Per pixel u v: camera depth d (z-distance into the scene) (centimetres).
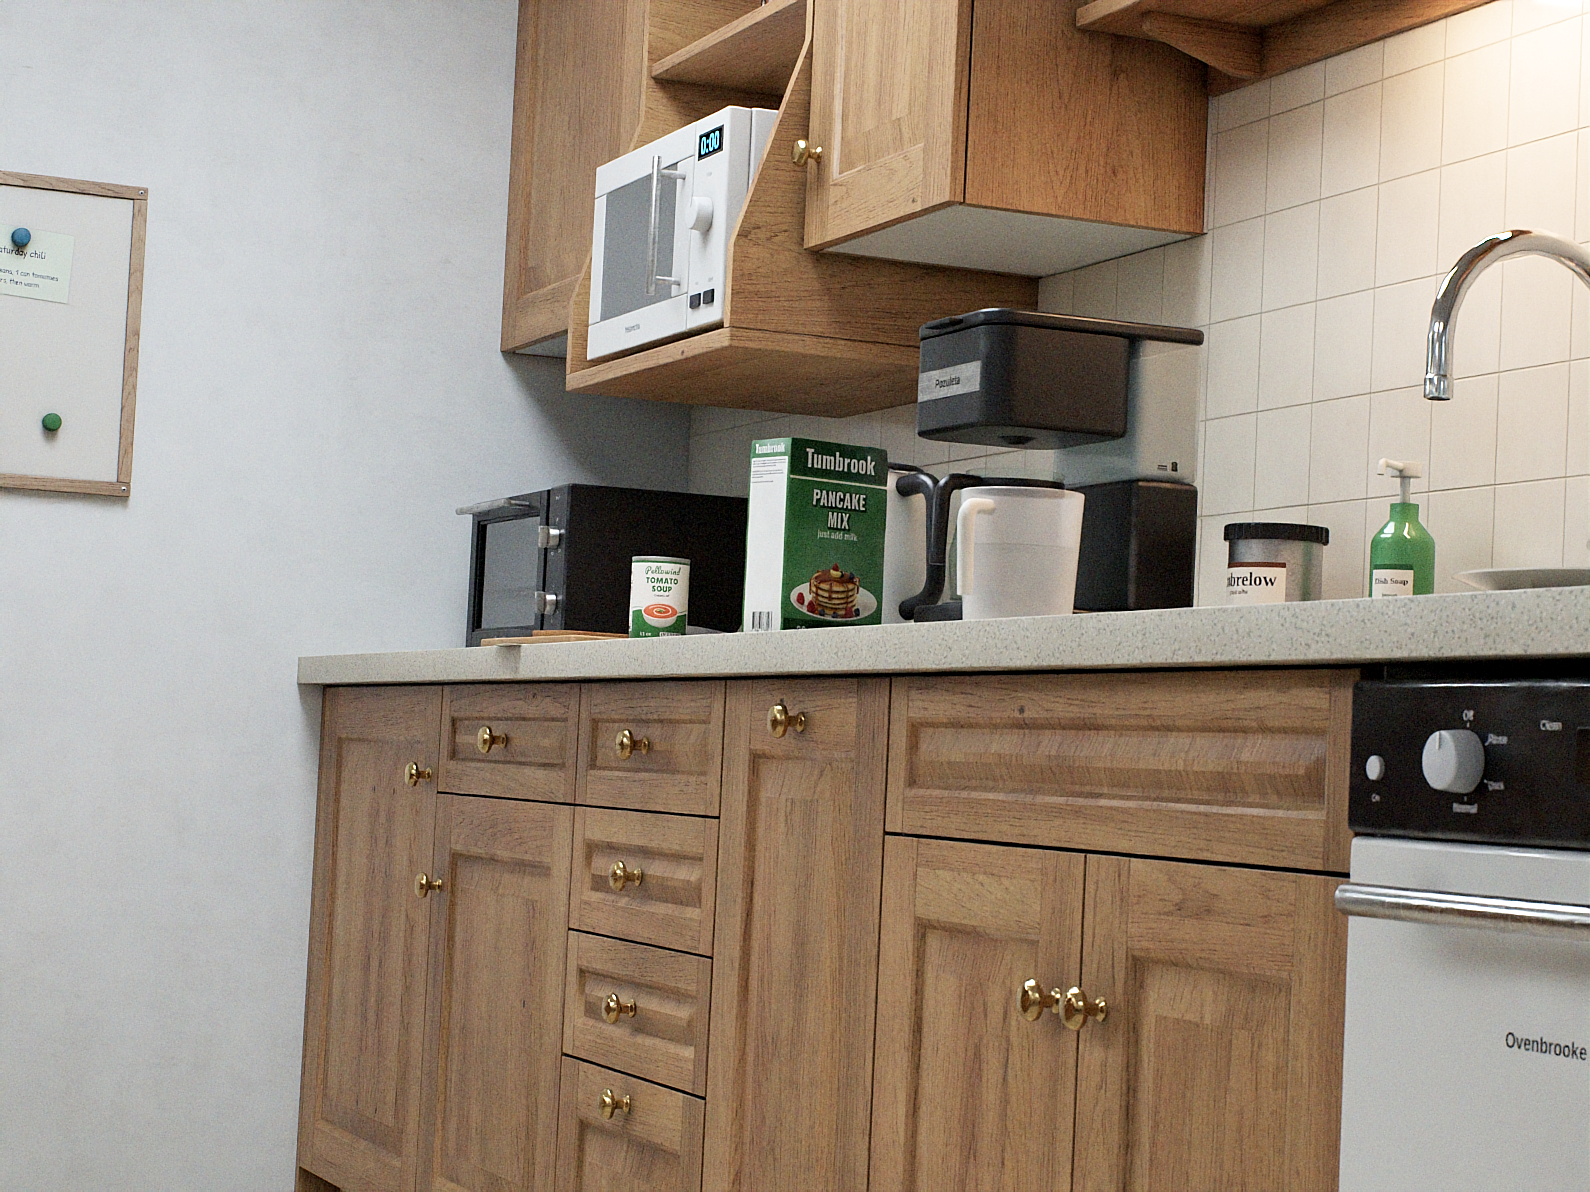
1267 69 335.7
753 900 309.5
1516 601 189.7
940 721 271.8
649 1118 329.7
